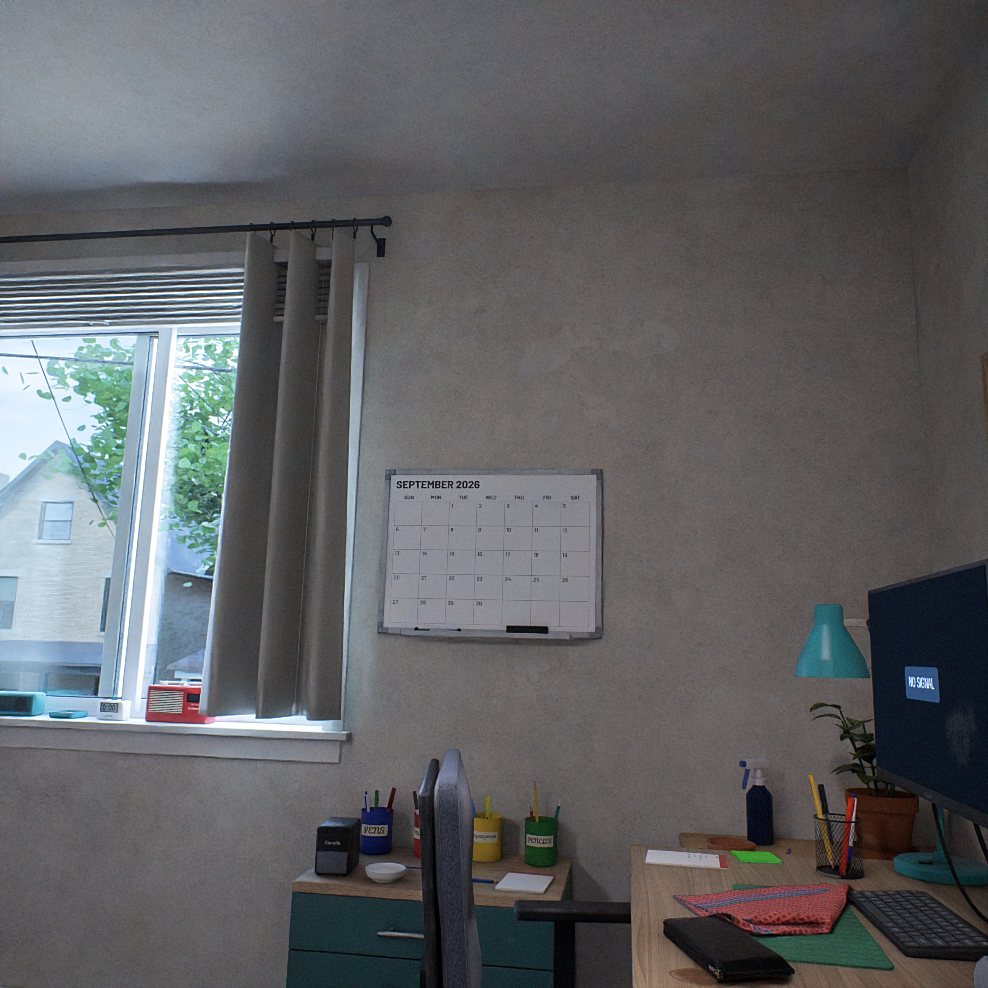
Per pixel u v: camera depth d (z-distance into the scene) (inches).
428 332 98.82
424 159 95.23
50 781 95.73
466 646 91.65
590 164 95.29
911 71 78.89
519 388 95.99
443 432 96.36
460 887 44.58
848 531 88.03
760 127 87.81
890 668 56.57
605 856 85.82
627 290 96.21
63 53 79.71
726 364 93.03
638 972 41.79
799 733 85.23
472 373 97.13
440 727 90.51
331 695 88.23
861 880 60.72
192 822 92.55
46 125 90.93
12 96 86.24
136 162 97.45
